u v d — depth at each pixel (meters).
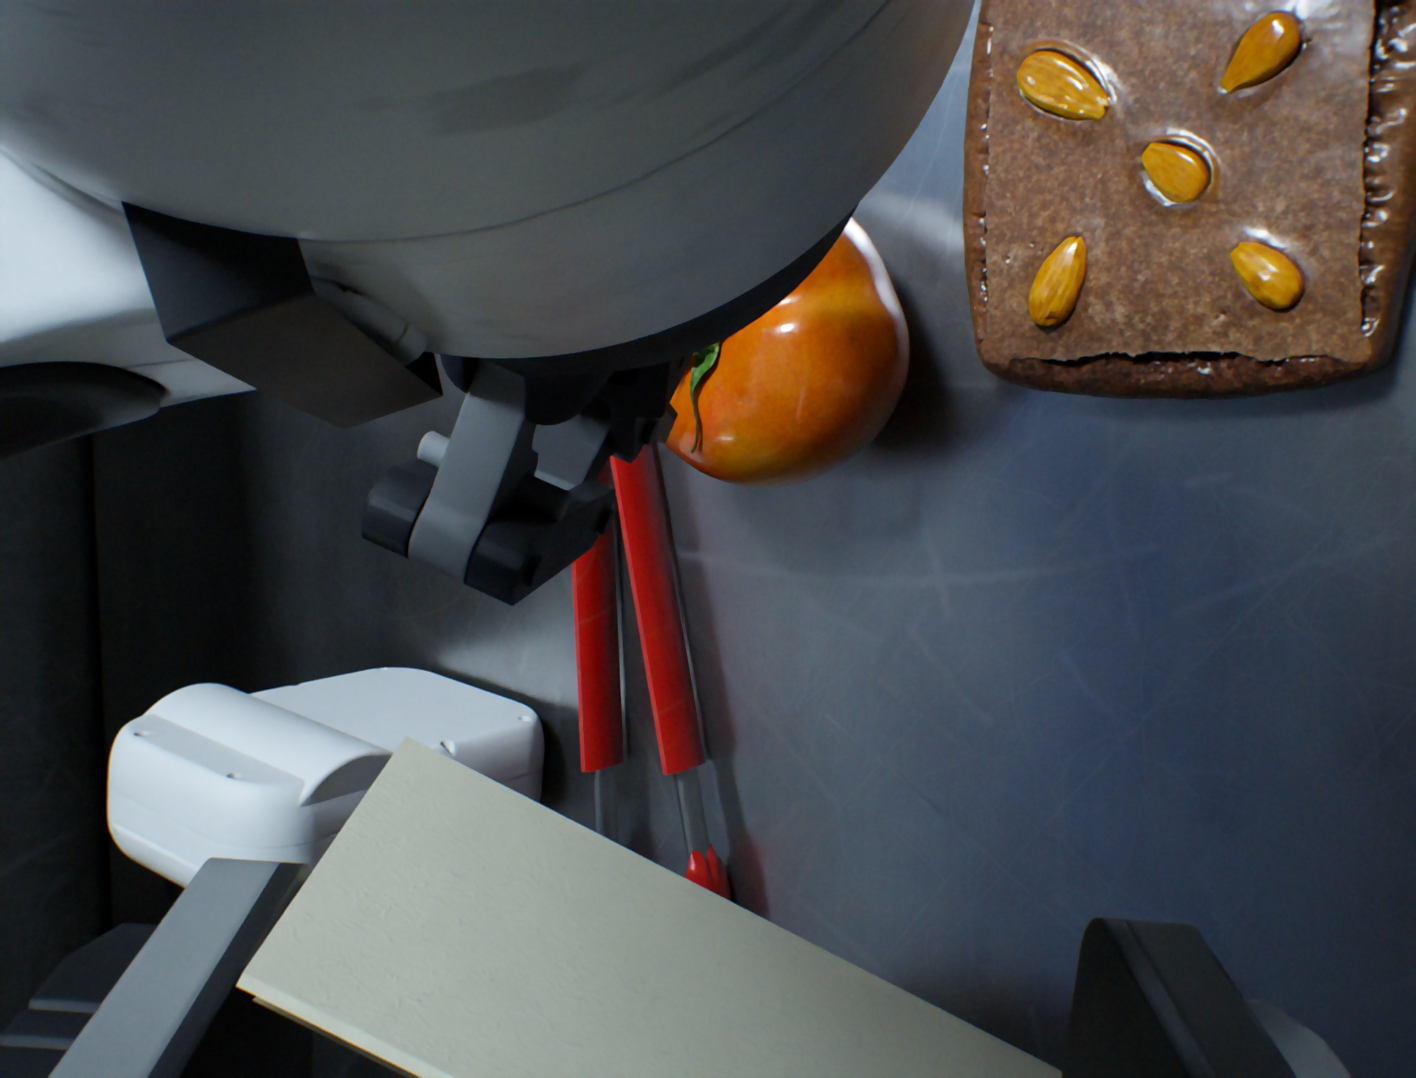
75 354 0.113
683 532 0.459
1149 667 0.374
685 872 0.471
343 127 0.078
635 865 0.115
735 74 0.084
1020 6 0.363
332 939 0.086
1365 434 0.338
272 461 0.576
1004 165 0.368
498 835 0.108
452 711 0.484
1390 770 0.342
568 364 0.183
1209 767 0.367
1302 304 0.329
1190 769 0.370
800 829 0.442
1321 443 0.344
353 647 0.557
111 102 0.078
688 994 0.101
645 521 0.449
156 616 0.633
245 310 0.091
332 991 0.082
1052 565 0.387
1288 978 0.360
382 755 0.429
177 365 0.122
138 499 0.633
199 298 0.091
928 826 0.416
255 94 0.075
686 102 0.084
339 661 0.563
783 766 0.444
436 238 0.092
